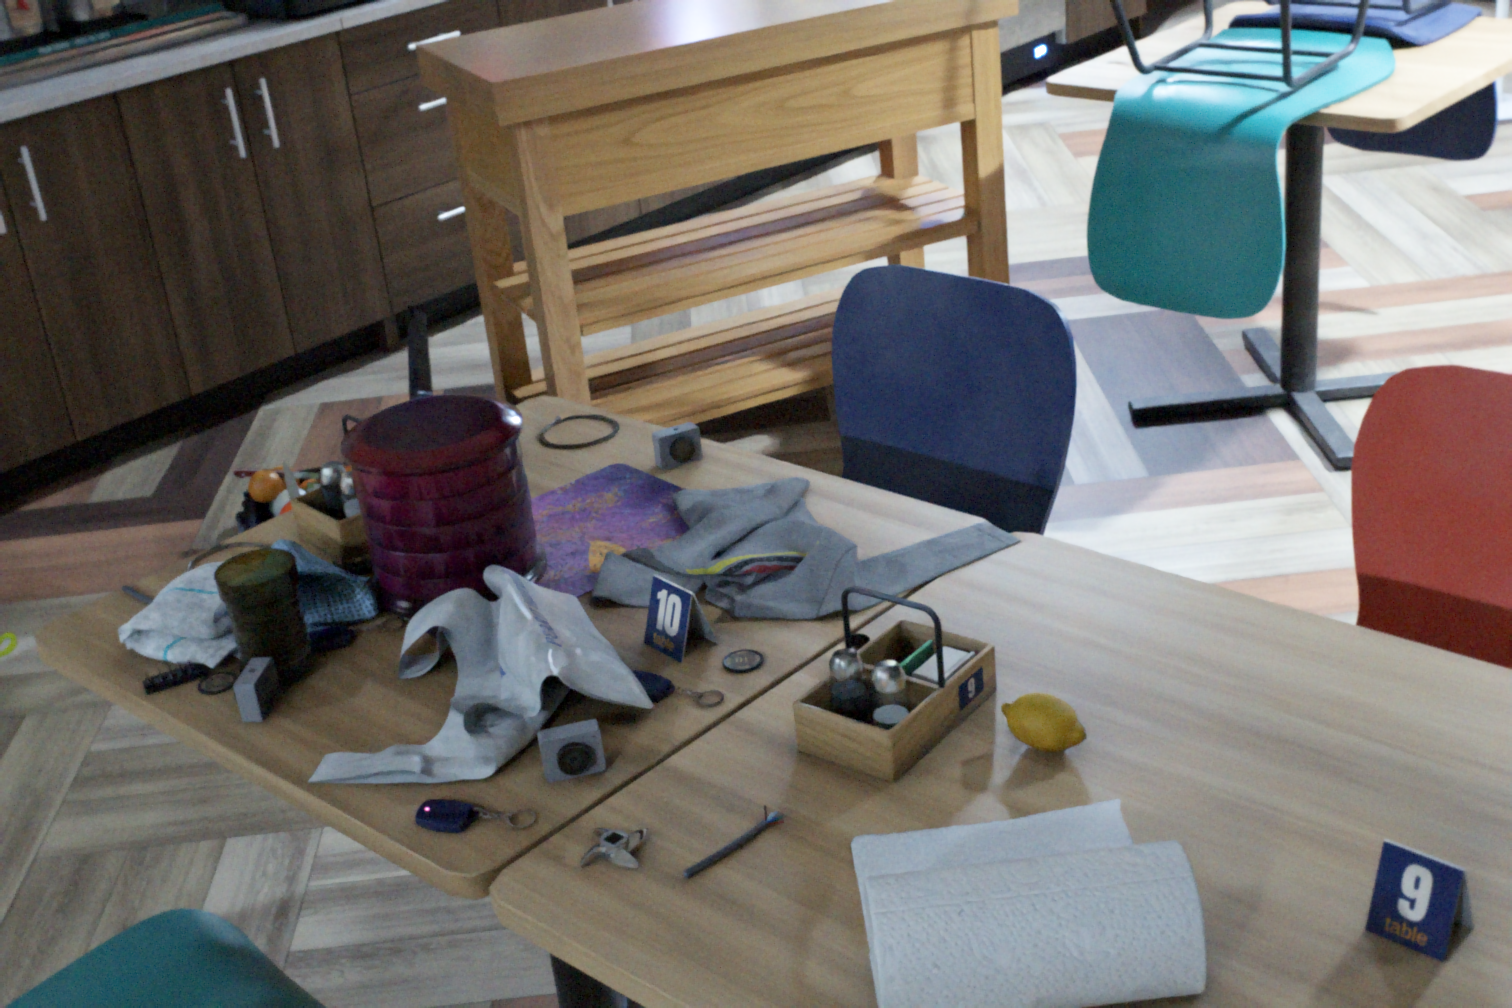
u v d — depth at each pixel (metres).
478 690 1.795
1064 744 1.588
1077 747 1.612
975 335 2.516
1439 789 1.508
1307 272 3.859
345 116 4.571
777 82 3.793
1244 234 3.360
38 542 4.016
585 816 1.592
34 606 3.742
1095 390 4.185
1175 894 1.283
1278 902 1.403
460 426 1.913
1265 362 4.153
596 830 1.563
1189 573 3.396
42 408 4.159
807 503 2.095
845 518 2.052
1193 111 3.392
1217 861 1.453
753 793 1.598
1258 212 3.333
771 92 3.794
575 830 1.576
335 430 4.420
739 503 2.100
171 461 4.349
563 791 1.630
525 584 1.844
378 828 1.607
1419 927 1.336
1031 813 1.533
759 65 3.731
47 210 4.063
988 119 4.049
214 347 4.447
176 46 4.330
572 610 1.875
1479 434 2.085
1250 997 1.314
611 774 1.646
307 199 4.544
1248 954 1.354
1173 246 3.456
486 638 1.837
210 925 1.978
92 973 1.912
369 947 2.661
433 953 2.635
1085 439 3.957
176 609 1.925
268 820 2.975
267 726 1.778
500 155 3.716
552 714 1.746
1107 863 1.307
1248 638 1.744
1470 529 2.116
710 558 1.936
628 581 1.951
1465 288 4.517
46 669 3.500
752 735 1.680
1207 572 3.393
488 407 1.952
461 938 2.658
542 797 1.625
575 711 1.747
